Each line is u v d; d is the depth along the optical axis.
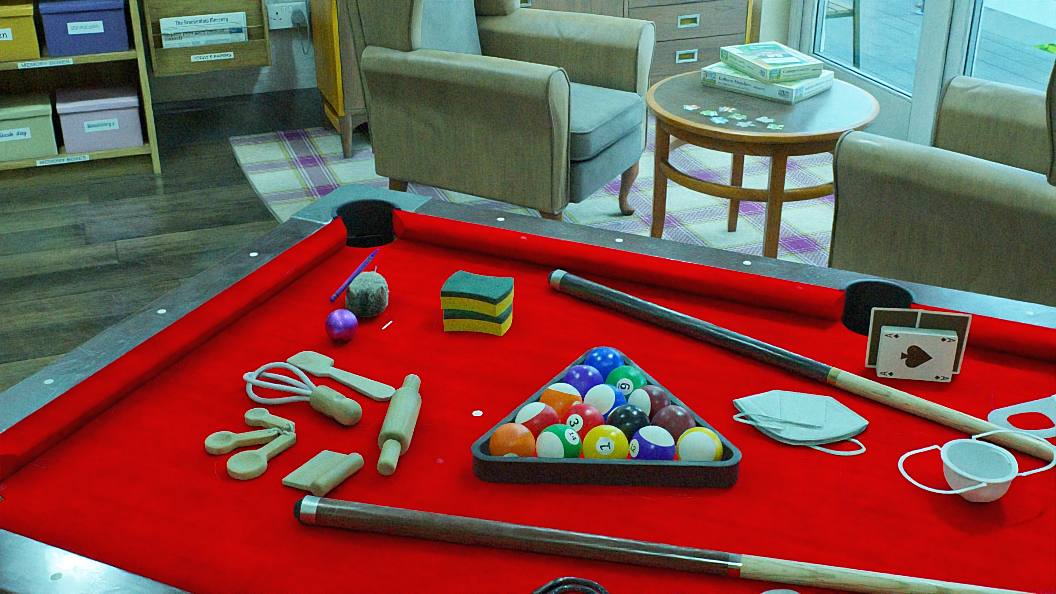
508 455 1.311
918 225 2.739
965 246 2.688
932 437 1.397
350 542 1.223
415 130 3.557
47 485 1.311
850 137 2.763
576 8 4.525
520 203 3.467
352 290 1.647
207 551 1.210
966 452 1.312
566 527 1.245
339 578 1.173
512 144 3.401
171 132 4.590
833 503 1.283
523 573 1.180
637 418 1.349
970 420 1.395
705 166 4.383
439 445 1.382
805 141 3.101
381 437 1.346
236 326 1.642
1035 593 1.154
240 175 4.314
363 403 1.464
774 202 3.198
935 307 1.609
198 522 1.252
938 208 2.677
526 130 3.357
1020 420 1.430
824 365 1.502
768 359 1.539
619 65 3.747
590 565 1.191
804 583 1.155
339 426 1.417
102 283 3.519
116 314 3.343
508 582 1.168
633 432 1.345
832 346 1.593
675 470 1.300
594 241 1.805
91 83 4.403
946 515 1.264
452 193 4.142
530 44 3.871
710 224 3.901
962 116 3.145
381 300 1.655
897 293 1.665
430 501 1.285
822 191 3.235
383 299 1.661
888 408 1.454
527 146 3.377
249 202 4.083
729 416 1.438
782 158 3.144
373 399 1.472
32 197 4.123
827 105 3.314
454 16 3.750
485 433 1.349
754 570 1.160
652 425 1.362
